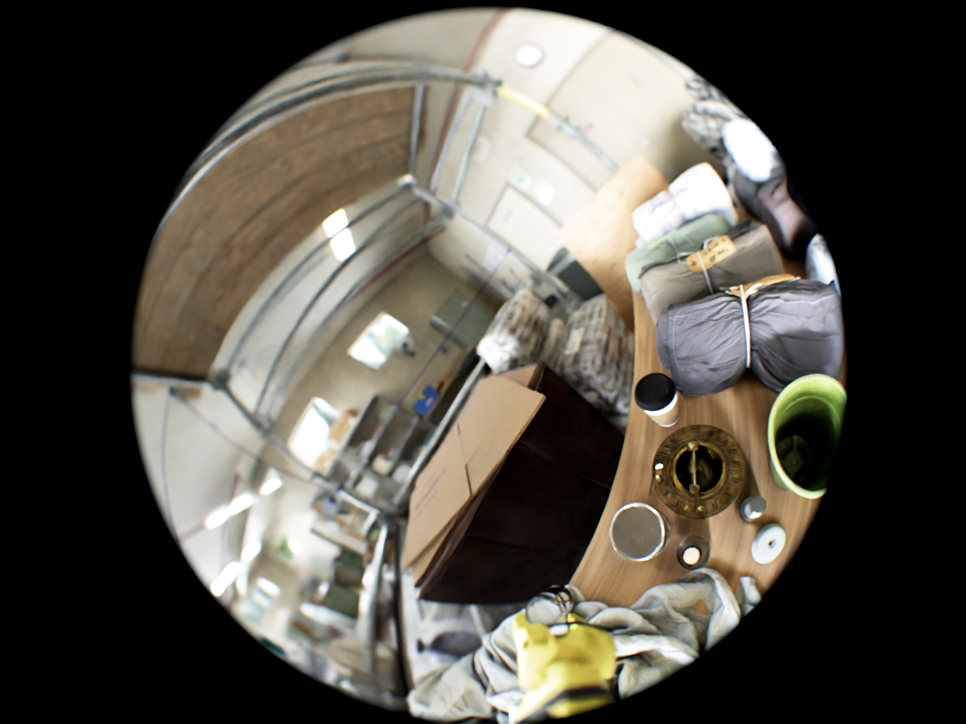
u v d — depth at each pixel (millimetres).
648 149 764
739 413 118
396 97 359
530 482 454
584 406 608
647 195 534
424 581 280
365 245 1091
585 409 608
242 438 1222
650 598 71
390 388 3066
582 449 565
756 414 92
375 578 413
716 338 138
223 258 283
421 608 710
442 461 714
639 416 277
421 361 3419
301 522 2746
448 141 773
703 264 177
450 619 643
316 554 2577
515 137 1305
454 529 364
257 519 1553
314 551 2587
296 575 1853
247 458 885
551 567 414
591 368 627
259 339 1189
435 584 276
